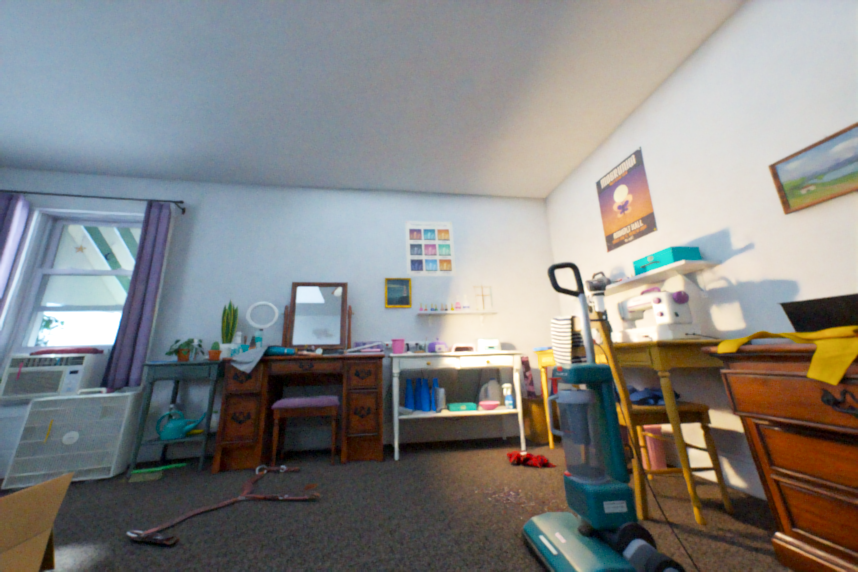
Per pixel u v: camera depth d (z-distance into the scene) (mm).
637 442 1380
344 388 2215
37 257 2654
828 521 963
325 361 2230
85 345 2549
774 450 1067
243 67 1847
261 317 2715
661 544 1145
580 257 2809
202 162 2673
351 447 2171
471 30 1671
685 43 1804
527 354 2951
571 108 2201
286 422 2308
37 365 2362
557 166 2856
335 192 3102
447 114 2221
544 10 1597
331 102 2094
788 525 1046
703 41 1802
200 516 1443
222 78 1914
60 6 1582
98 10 1591
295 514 1413
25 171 2764
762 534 1228
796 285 1395
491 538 1180
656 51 1835
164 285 2674
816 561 987
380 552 1114
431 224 3153
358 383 2226
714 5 1635
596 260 2602
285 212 2982
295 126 2295
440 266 3054
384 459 2173
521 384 2758
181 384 2506
